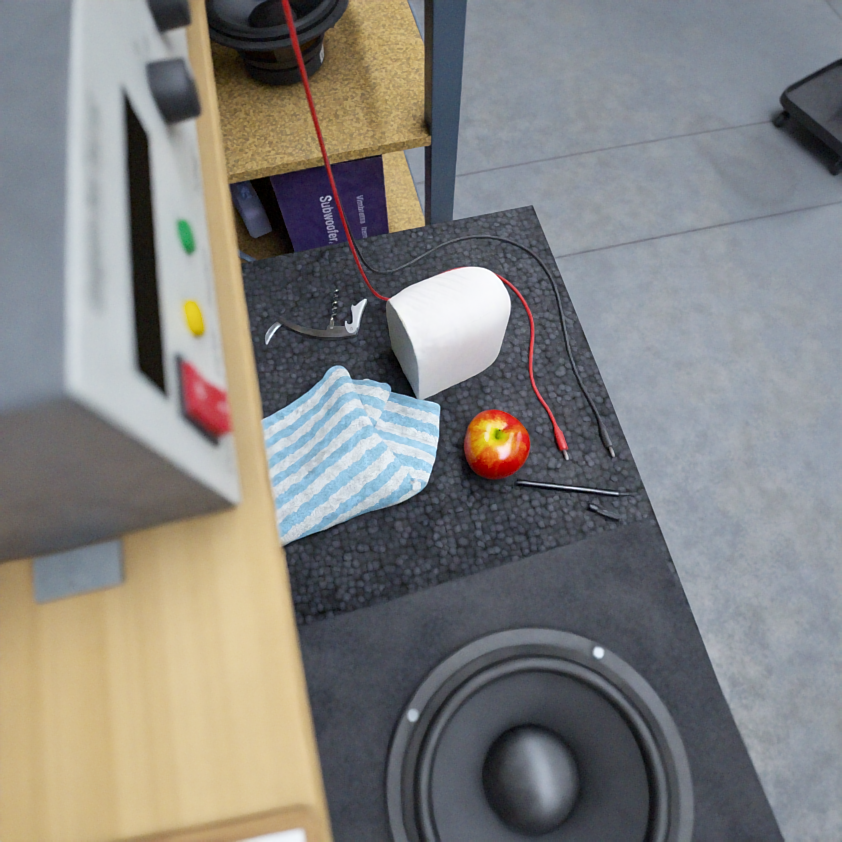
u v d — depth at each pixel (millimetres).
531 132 1945
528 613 414
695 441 1535
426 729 378
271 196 1188
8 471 160
